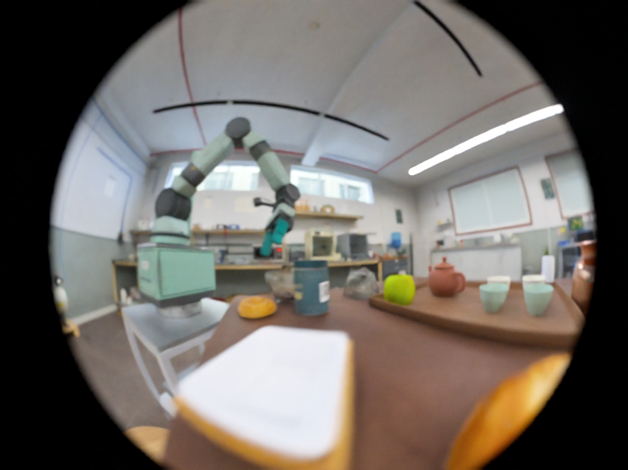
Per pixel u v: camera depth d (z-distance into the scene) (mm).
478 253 2222
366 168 3332
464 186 2802
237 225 2231
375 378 112
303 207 2692
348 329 234
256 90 1274
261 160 479
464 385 63
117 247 1070
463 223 2982
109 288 796
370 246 3512
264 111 1670
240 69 901
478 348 99
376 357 148
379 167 3384
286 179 517
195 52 433
